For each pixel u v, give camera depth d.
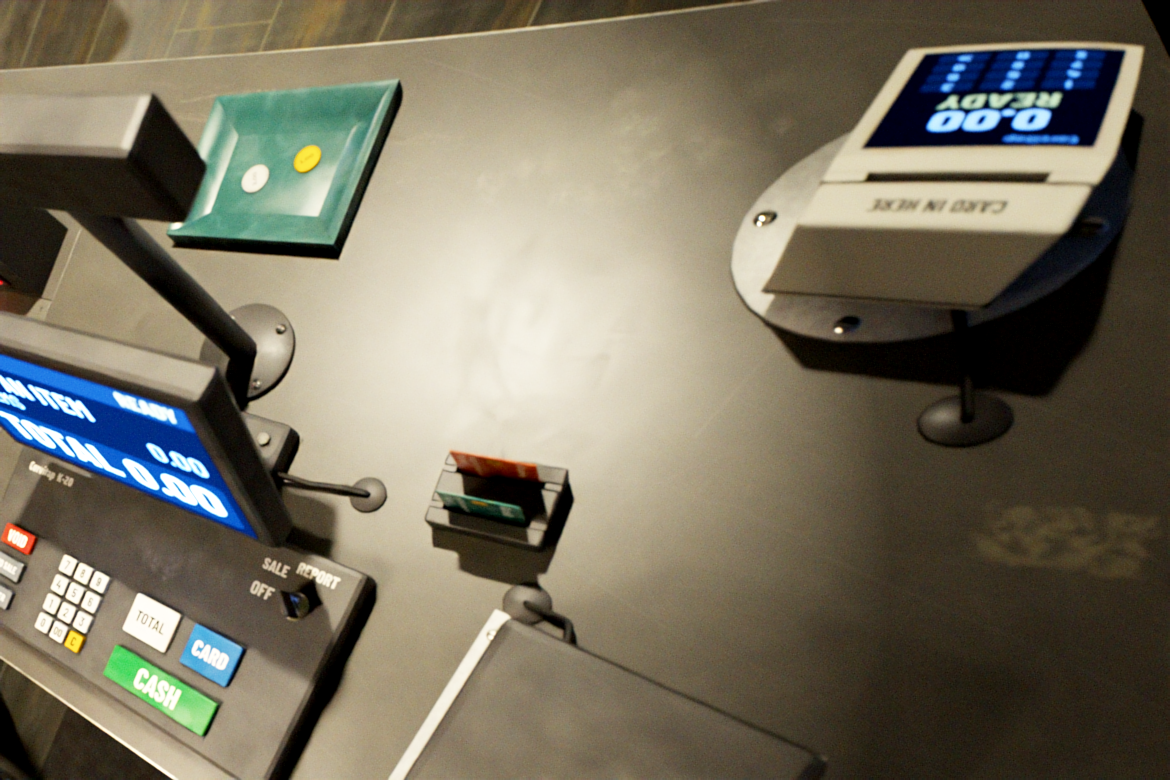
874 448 0.444
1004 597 0.410
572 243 0.550
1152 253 0.396
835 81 0.478
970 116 0.380
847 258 0.407
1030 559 0.407
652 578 0.496
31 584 0.797
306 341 0.671
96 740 1.828
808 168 0.475
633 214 0.530
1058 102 0.368
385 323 0.628
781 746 0.356
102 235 0.496
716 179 0.505
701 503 0.486
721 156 0.505
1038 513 0.407
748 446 0.476
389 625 0.596
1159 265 0.394
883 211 0.378
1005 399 0.419
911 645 0.426
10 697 2.025
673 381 0.503
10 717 2.016
